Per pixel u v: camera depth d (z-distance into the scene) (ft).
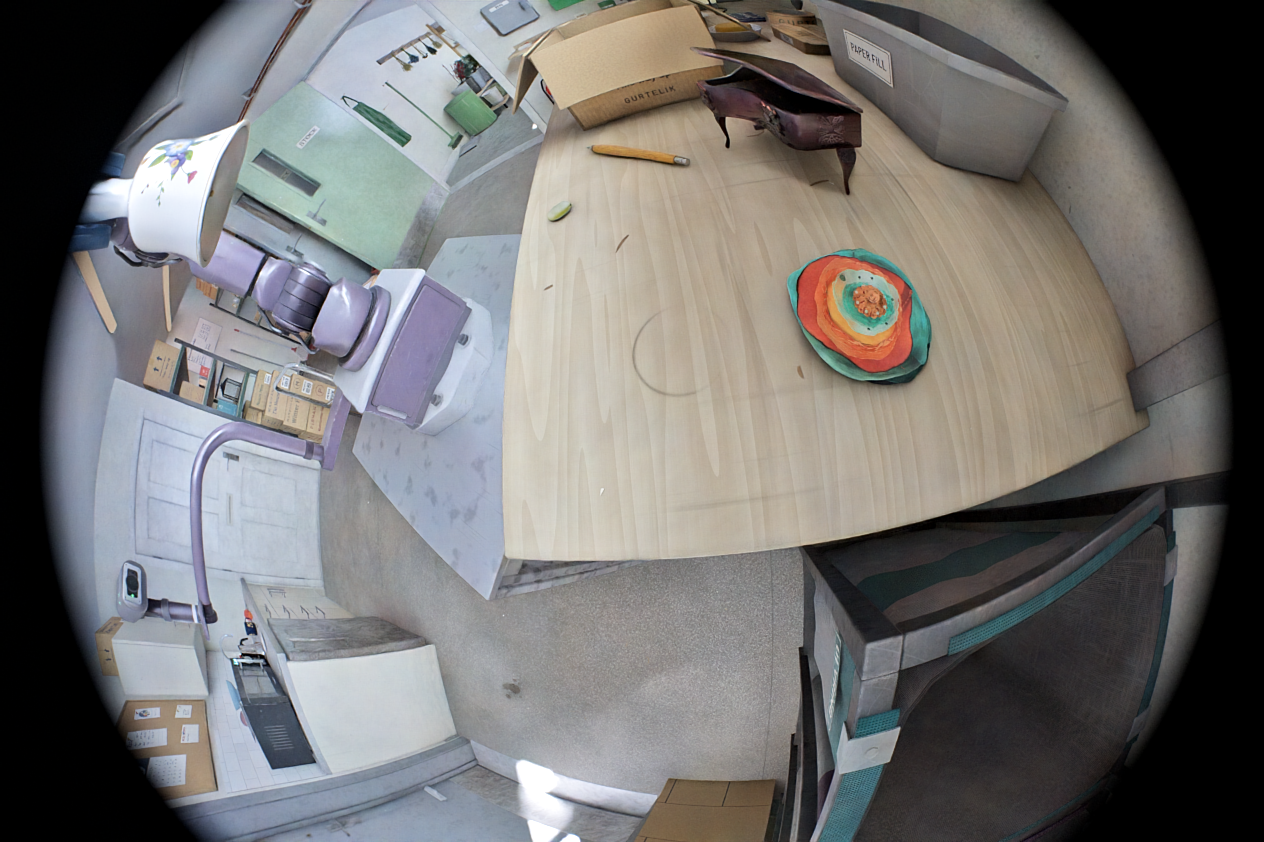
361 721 2.612
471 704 4.127
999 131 0.268
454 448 1.741
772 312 0.726
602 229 0.951
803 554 2.283
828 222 0.710
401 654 3.894
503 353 1.738
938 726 0.807
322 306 1.058
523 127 7.222
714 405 0.735
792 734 2.636
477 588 1.527
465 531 1.613
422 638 4.473
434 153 7.353
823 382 0.661
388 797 1.893
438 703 4.112
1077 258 0.296
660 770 3.014
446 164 7.923
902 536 2.274
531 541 0.825
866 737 0.390
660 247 0.863
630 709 3.368
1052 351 0.399
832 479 0.621
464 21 2.372
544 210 1.078
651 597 3.603
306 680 2.141
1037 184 0.355
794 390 0.680
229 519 3.973
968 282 0.541
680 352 0.784
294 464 6.494
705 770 2.841
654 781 2.983
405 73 4.876
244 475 4.748
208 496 3.400
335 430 1.403
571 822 2.585
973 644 0.354
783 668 2.935
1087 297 0.291
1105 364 0.258
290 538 5.925
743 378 0.723
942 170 0.577
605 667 3.593
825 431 0.643
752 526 0.660
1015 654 0.738
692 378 0.763
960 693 0.959
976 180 0.516
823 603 2.023
